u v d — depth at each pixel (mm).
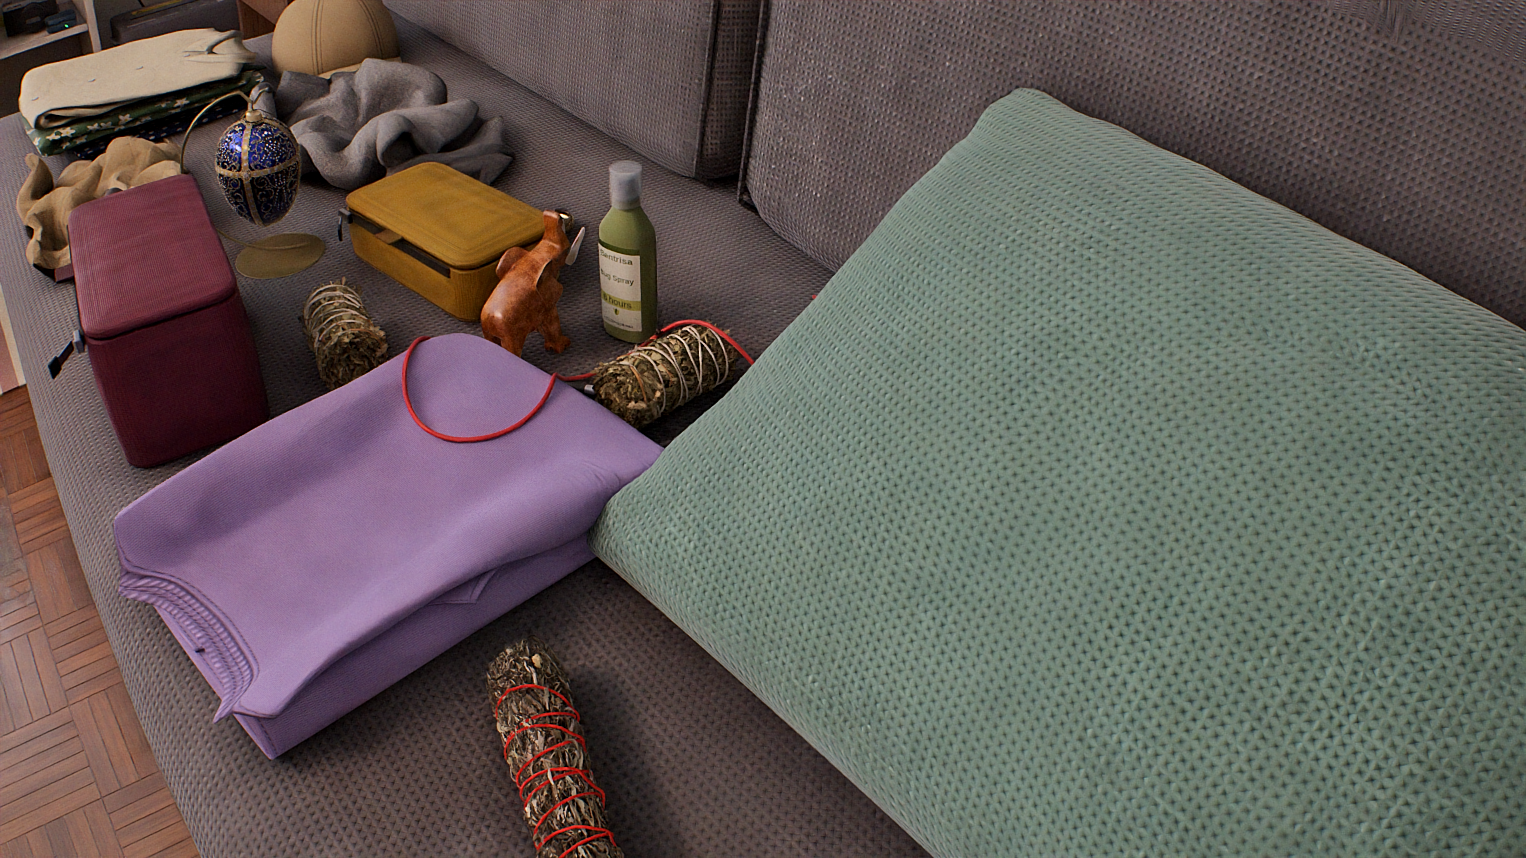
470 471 751
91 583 743
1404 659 430
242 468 713
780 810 592
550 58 1276
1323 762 428
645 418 828
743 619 616
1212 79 671
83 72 1306
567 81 1257
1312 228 590
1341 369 506
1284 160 649
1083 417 543
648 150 1180
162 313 732
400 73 1204
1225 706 457
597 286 1006
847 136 941
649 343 855
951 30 826
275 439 728
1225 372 524
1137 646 486
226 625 653
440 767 602
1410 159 584
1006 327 590
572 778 560
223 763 595
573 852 524
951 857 520
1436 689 421
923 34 847
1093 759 478
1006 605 526
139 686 657
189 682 638
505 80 1405
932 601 549
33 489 1448
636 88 1158
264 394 829
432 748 612
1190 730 460
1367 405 488
